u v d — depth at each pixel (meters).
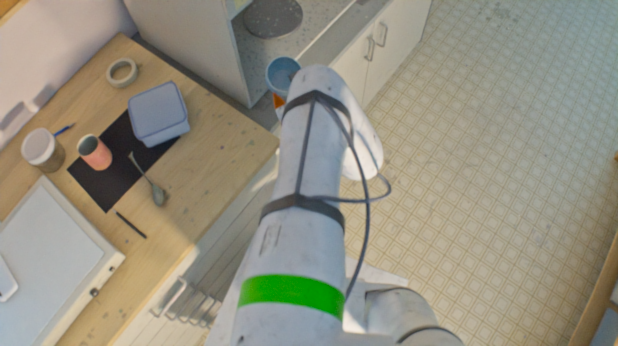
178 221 1.074
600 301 1.546
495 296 1.793
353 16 1.416
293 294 0.432
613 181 1.996
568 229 1.902
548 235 1.895
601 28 2.440
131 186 1.116
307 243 0.472
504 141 2.104
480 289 1.809
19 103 1.154
